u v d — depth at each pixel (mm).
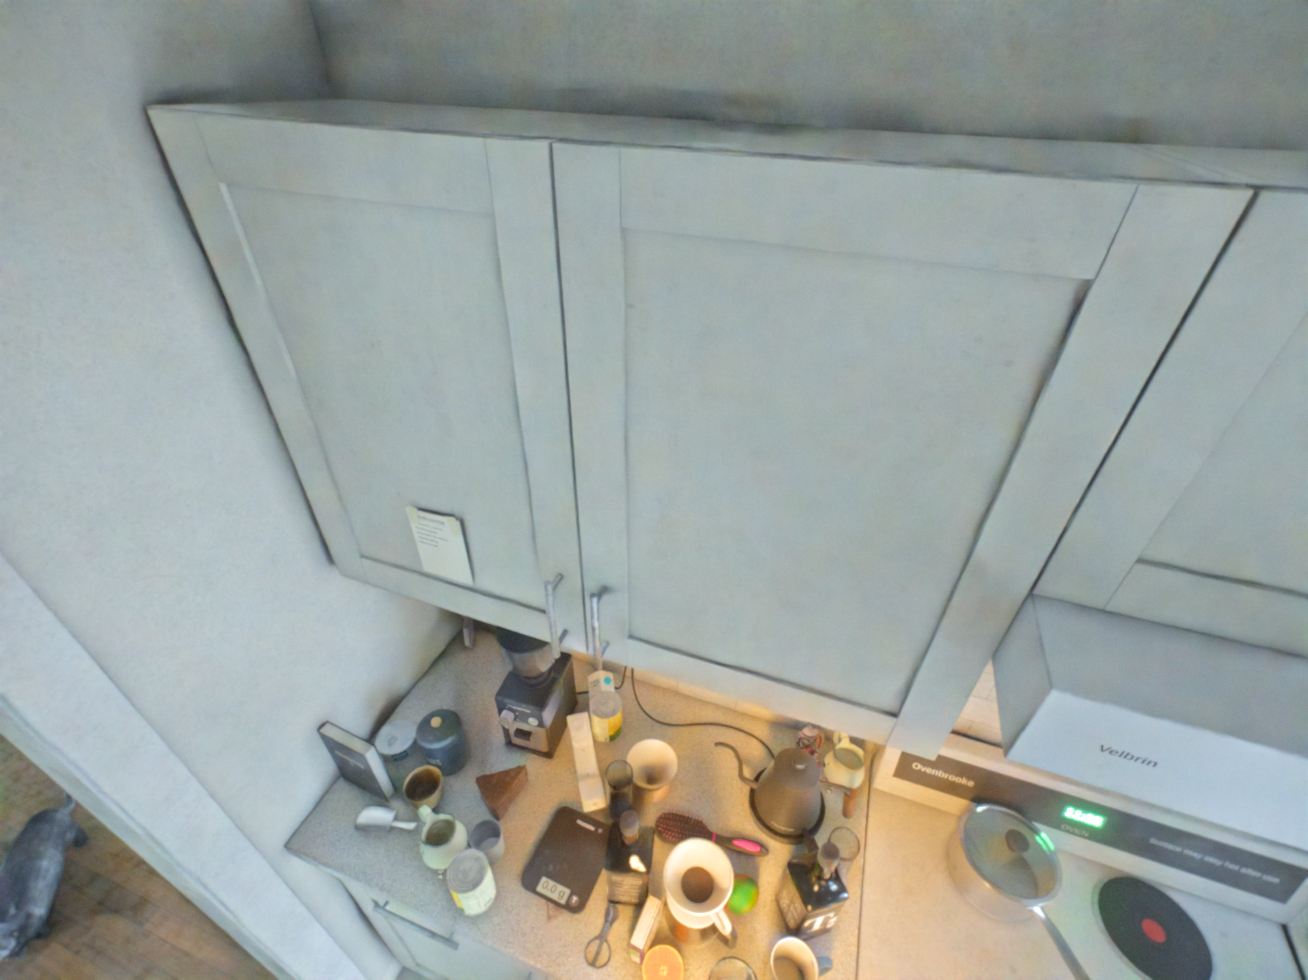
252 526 978
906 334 559
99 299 719
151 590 848
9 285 643
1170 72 626
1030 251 483
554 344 687
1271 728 532
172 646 894
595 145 551
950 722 811
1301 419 492
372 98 930
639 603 902
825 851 962
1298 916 1142
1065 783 1161
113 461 769
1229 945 1107
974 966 1069
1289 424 497
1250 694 560
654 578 860
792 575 770
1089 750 586
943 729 823
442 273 694
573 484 801
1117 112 656
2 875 1778
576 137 580
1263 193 420
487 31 822
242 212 743
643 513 797
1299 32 582
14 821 2077
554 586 893
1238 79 613
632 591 892
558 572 913
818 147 564
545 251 626
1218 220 435
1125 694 557
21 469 685
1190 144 651
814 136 650
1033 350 530
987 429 582
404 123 650
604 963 1053
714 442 697
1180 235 447
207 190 732
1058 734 587
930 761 1237
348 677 1274
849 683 846
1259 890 1110
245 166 694
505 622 1039
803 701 889
